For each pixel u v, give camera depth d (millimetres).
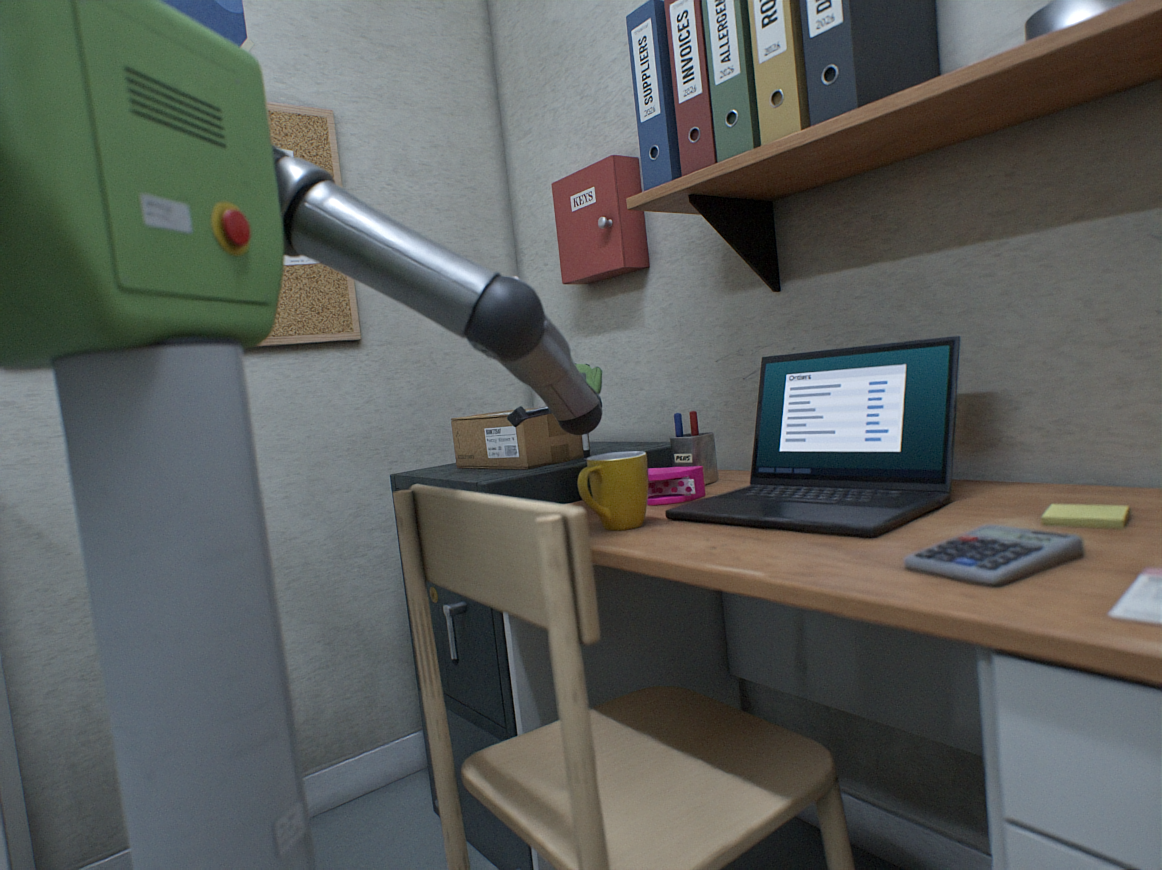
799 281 1389
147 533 596
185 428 606
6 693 1394
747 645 1541
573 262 1789
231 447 639
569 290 1947
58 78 518
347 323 1806
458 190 2010
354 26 1837
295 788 684
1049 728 575
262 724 649
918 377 1072
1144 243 965
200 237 635
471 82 2035
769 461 1240
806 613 1410
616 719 1100
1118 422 1014
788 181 1261
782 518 970
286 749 675
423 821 1694
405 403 1917
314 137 1758
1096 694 546
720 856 778
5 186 508
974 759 1240
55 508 1470
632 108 1674
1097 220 1002
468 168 2029
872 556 804
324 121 1773
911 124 1003
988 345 1135
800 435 1204
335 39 1809
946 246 1165
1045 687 573
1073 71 863
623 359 1814
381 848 1609
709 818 834
